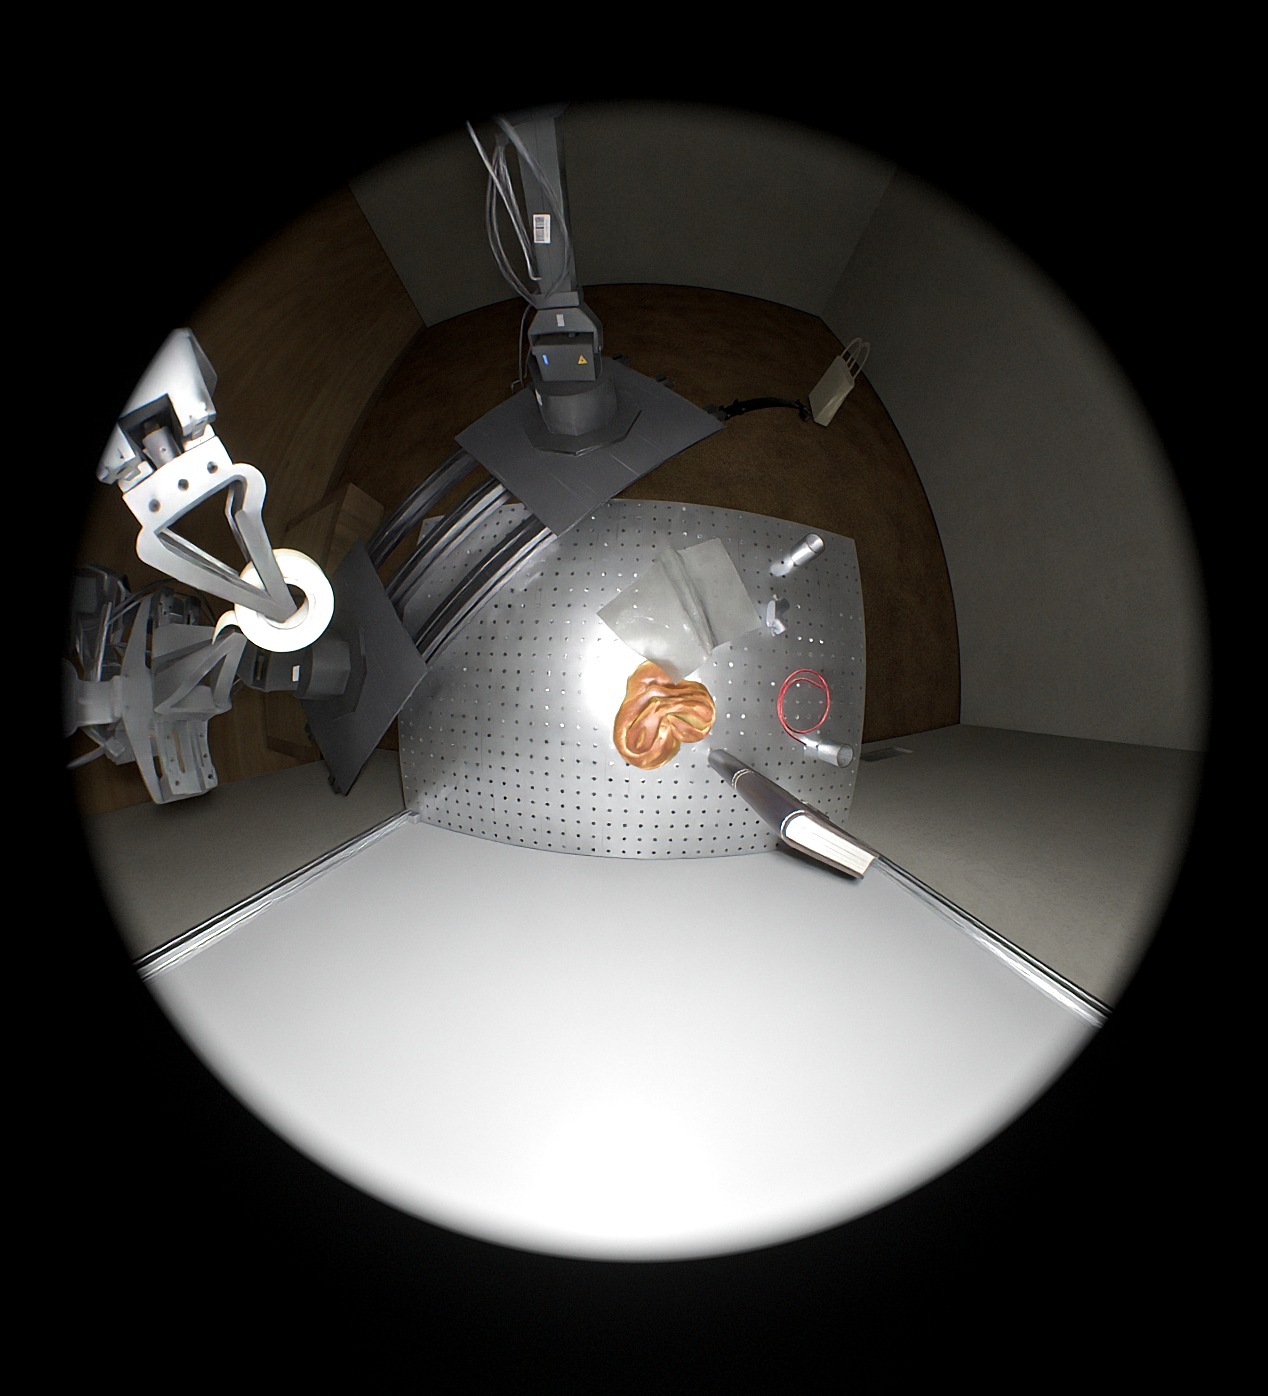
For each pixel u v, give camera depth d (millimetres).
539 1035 97
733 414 981
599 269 979
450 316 1138
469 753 369
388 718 323
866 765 819
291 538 827
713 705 343
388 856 254
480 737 369
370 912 156
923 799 471
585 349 195
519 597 371
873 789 616
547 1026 106
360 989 75
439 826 368
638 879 317
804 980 134
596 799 368
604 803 368
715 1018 116
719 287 1127
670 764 369
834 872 282
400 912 175
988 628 876
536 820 368
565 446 318
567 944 197
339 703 314
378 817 489
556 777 369
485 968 148
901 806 479
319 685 261
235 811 231
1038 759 357
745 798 233
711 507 372
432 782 369
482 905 228
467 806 368
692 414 327
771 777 368
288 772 555
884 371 944
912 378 758
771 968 157
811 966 147
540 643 371
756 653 370
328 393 682
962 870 209
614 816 368
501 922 210
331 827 376
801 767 368
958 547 997
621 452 326
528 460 327
